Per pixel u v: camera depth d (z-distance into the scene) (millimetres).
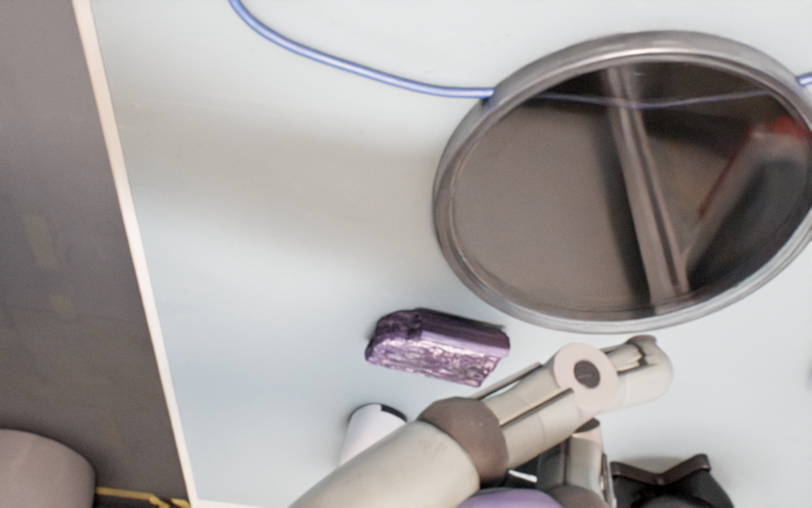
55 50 1157
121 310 1647
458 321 338
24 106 1244
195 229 309
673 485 423
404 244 307
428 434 141
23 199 1409
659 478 430
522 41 234
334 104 257
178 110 264
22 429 2099
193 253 321
